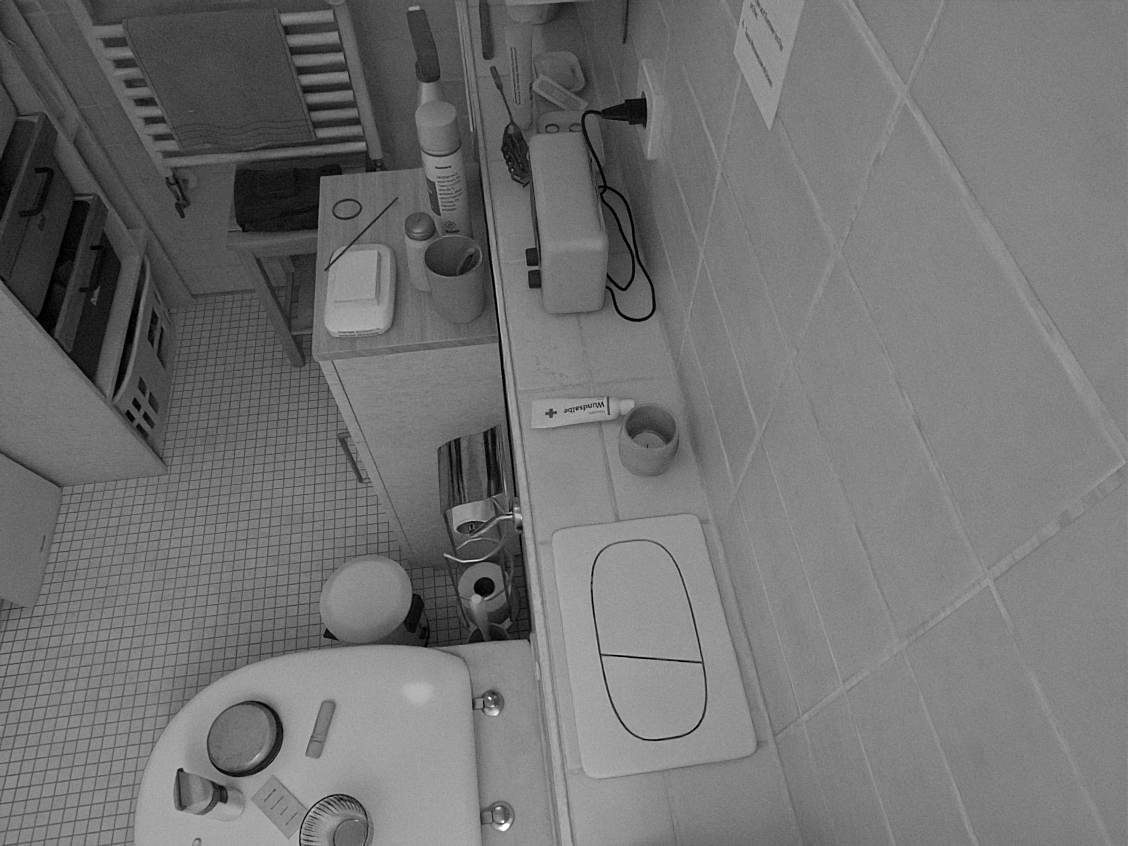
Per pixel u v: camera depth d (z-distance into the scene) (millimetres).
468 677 1130
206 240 1989
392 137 1807
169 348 1992
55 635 1632
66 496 1809
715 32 604
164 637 1630
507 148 1015
